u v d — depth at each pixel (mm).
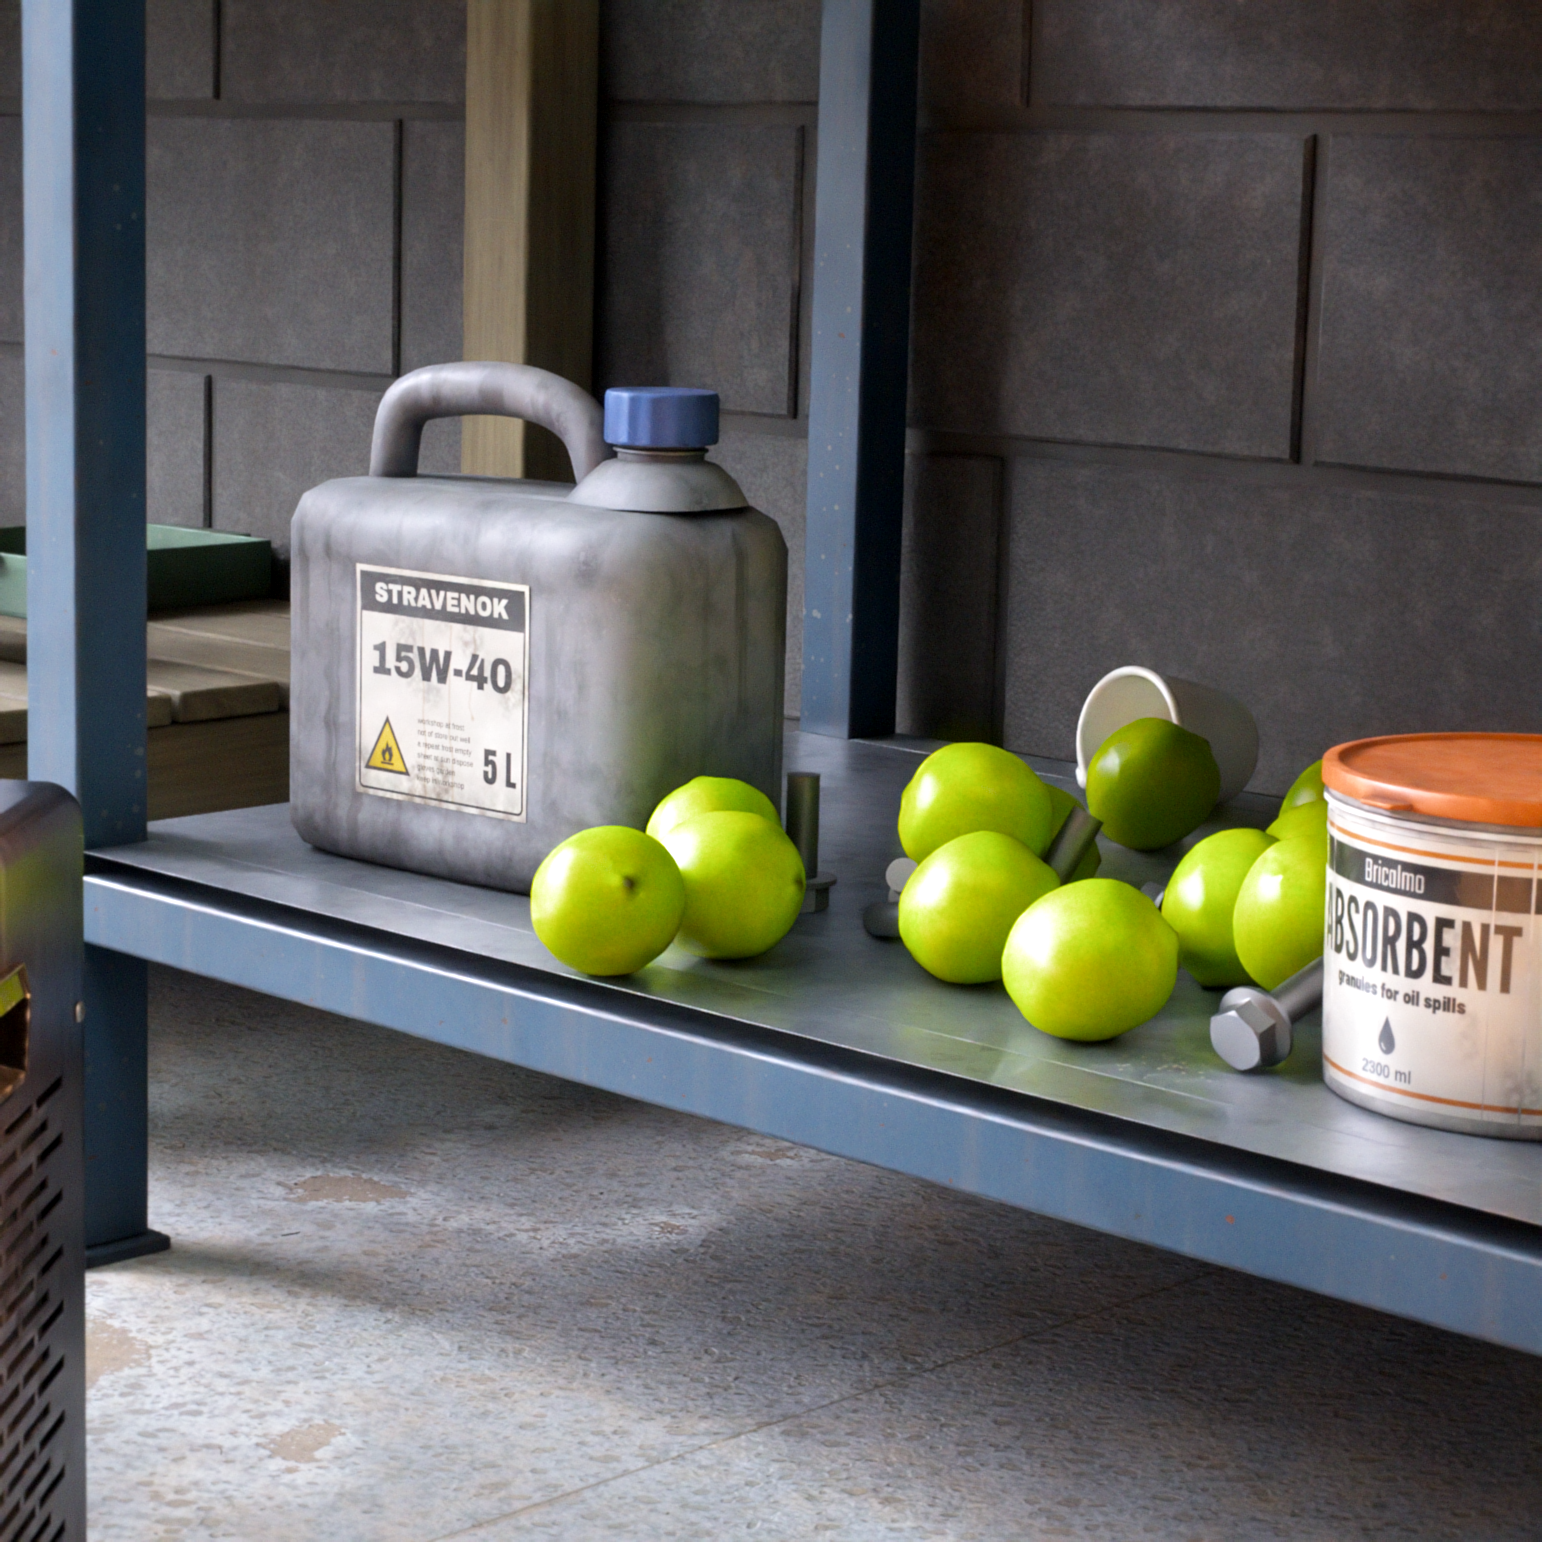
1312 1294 1839
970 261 2193
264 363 2686
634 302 2402
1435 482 1983
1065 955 1423
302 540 1774
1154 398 2106
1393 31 1966
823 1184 2013
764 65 2297
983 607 2216
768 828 1569
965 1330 1766
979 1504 1536
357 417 2616
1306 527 2040
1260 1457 1602
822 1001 1511
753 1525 1505
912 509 2247
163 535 2736
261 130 2658
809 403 2205
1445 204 1954
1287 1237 1291
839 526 2197
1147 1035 1467
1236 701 1989
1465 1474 1588
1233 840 1545
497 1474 1555
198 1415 1617
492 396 1752
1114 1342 1754
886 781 2061
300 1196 1962
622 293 2409
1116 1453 1602
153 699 2177
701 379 2365
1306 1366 1727
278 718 2260
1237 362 2062
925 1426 1629
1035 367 2166
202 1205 1940
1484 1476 1586
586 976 1545
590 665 1659
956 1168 1400
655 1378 1684
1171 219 2083
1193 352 2083
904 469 2248
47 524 1780
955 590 2230
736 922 1552
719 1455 1585
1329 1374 1716
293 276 2650
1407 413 1985
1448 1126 1328
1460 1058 1321
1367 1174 1270
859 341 2170
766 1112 1471
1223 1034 1409
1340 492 2023
